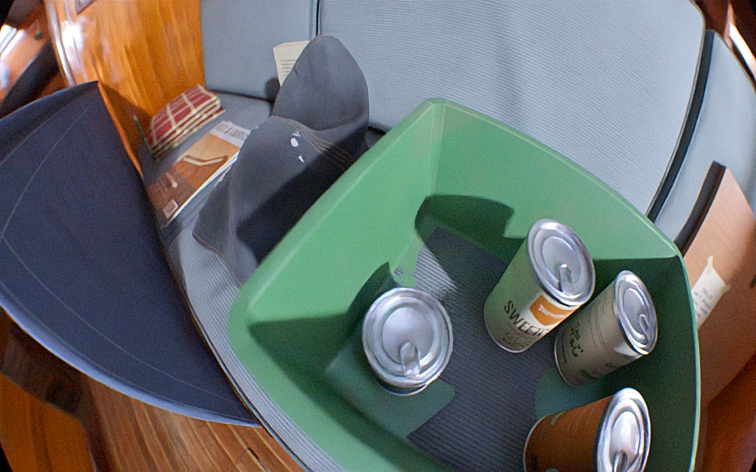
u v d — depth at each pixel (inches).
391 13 12.91
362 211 6.99
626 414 3.45
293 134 9.99
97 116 9.84
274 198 9.83
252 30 19.37
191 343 10.41
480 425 7.36
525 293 6.86
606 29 6.35
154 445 15.64
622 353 4.94
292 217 10.90
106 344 3.30
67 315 2.02
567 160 7.13
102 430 12.85
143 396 3.81
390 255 10.63
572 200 7.59
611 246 7.14
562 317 6.26
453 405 7.96
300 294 5.68
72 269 2.85
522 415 7.38
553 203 8.24
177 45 22.45
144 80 20.23
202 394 7.43
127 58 15.86
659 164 7.32
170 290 12.72
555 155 7.23
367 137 18.20
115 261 6.37
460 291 10.66
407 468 3.18
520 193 9.04
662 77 5.04
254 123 20.02
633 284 5.77
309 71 11.89
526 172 8.36
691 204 5.99
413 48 13.59
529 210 9.18
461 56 12.33
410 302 8.18
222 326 9.83
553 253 6.71
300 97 13.50
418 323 7.76
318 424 3.16
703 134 3.95
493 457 6.60
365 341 7.31
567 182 7.38
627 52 6.11
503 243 11.05
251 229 9.58
